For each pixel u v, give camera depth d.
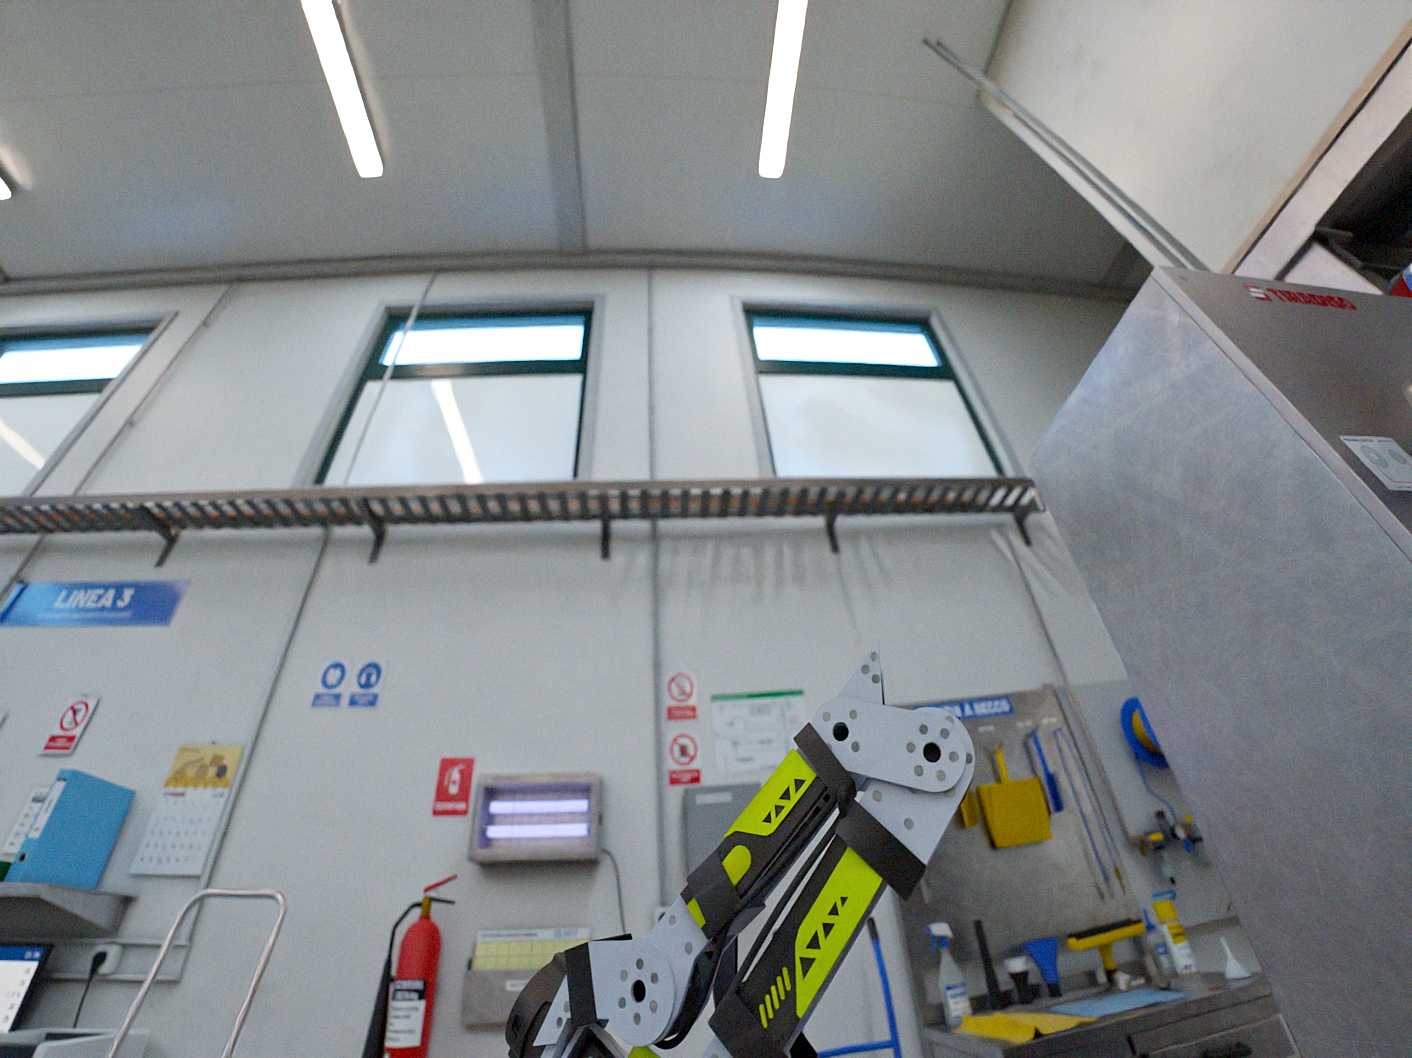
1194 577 0.661
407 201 3.467
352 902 1.658
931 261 4.106
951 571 2.586
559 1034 0.323
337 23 2.677
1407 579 0.437
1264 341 0.611
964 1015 1.455
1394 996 0.433
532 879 1.754
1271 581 0.562
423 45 2.829
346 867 1.714
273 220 3.432
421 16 2.727
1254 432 0.579
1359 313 0.696
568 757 1.996
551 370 3.306
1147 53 2.015
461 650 2.199
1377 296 0.741
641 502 2.472
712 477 2.818
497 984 1.538
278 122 3.006
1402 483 0.475
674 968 0.323
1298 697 0.531
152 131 2.929
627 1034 0.309
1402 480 0.478
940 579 2.555
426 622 2.255
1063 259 4.118
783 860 0.319
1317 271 1.494
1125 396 0.770
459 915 1.672
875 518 2.740
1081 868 1.813
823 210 3.771
